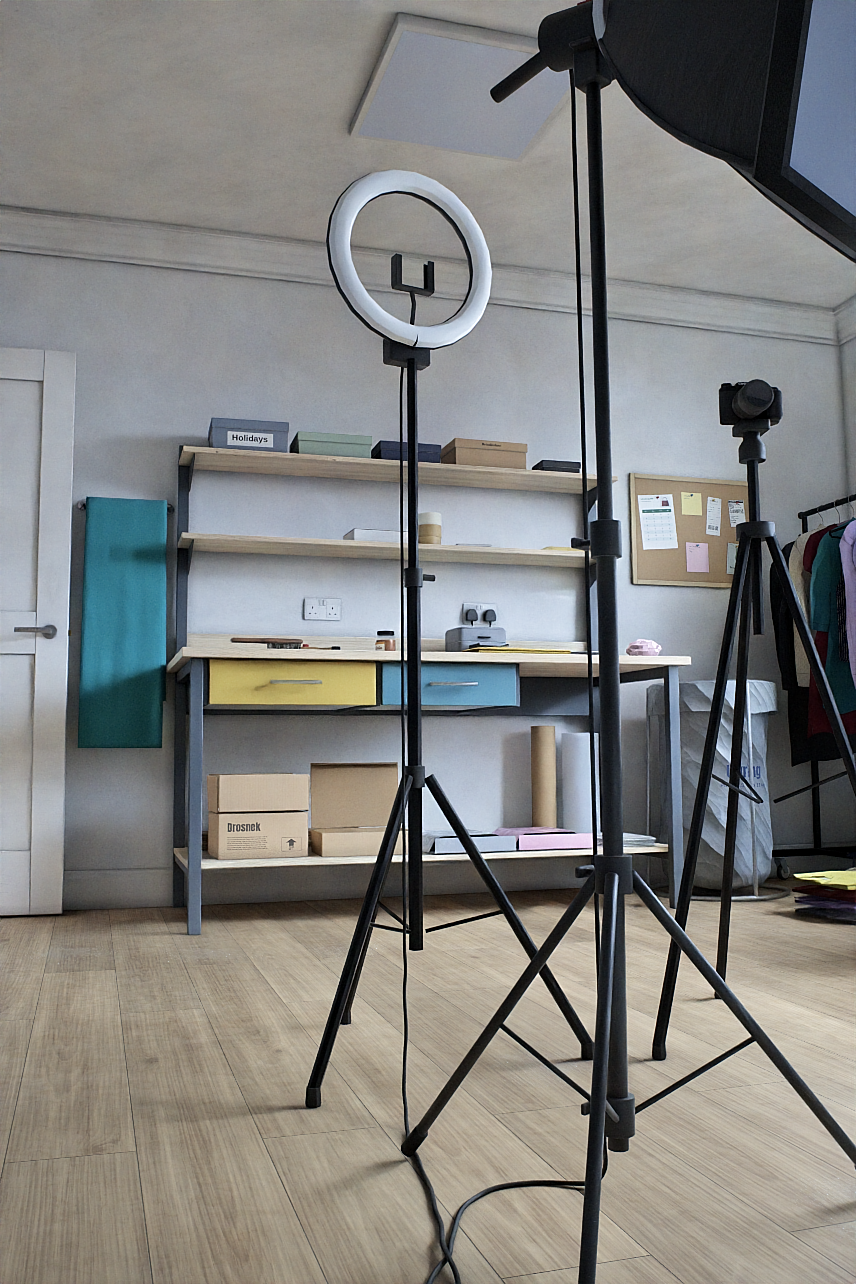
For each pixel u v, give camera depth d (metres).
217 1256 1.233
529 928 3.546
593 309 1.385
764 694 4.260
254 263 4.431
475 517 4.628
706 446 4.982
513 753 4.577
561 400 4.795
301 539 4.126
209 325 4.382
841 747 2.179
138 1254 1.237
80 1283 1.167
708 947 3.166
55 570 3.970
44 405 4.015
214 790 3.685
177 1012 2.420
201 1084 1.889
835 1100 1.765
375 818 3.989
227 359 4.390
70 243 4.228
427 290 2.182
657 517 4.860
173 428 4.302
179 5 2.989
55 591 3.963
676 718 4.010
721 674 2.197
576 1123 1.677
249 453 4.100
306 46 3.178
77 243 4.235
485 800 4.523
